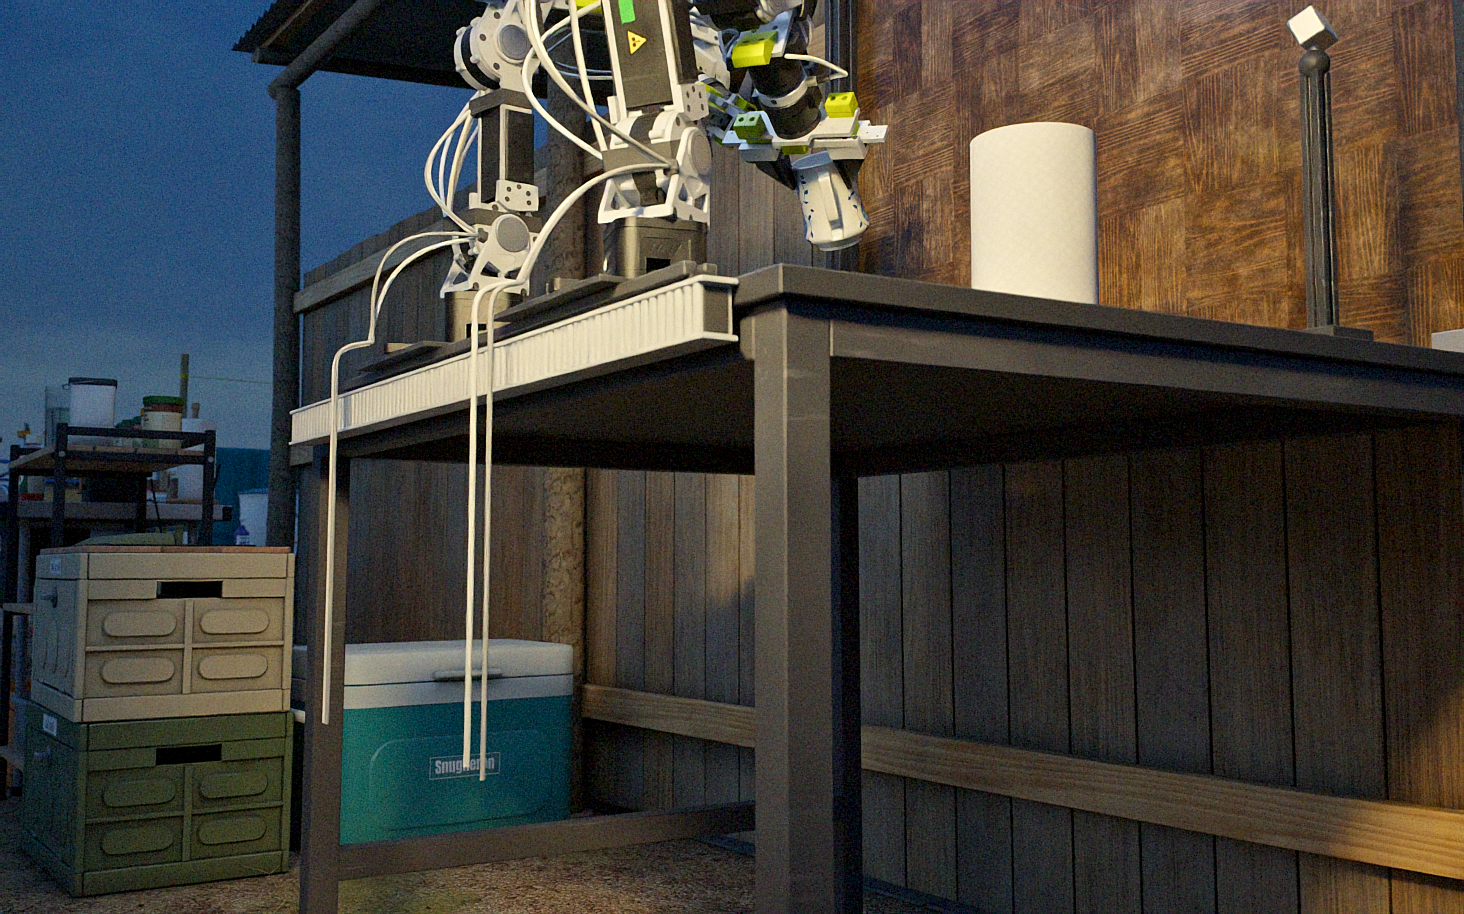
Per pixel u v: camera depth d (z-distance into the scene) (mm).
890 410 1661
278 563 2753
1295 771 1853
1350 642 1791
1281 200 1672
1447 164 1501
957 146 2162
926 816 2415
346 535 1865
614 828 2037
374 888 2598
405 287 4537
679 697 3052
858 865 2256
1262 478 1906
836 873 2255
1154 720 2033
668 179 1302
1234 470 1942
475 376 1234
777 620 950
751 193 2940
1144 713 2048
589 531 3452
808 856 938
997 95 2092
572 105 3473
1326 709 1814
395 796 2848
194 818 2651
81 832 2530
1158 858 2017
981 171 1427
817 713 950
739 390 1471
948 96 2185
